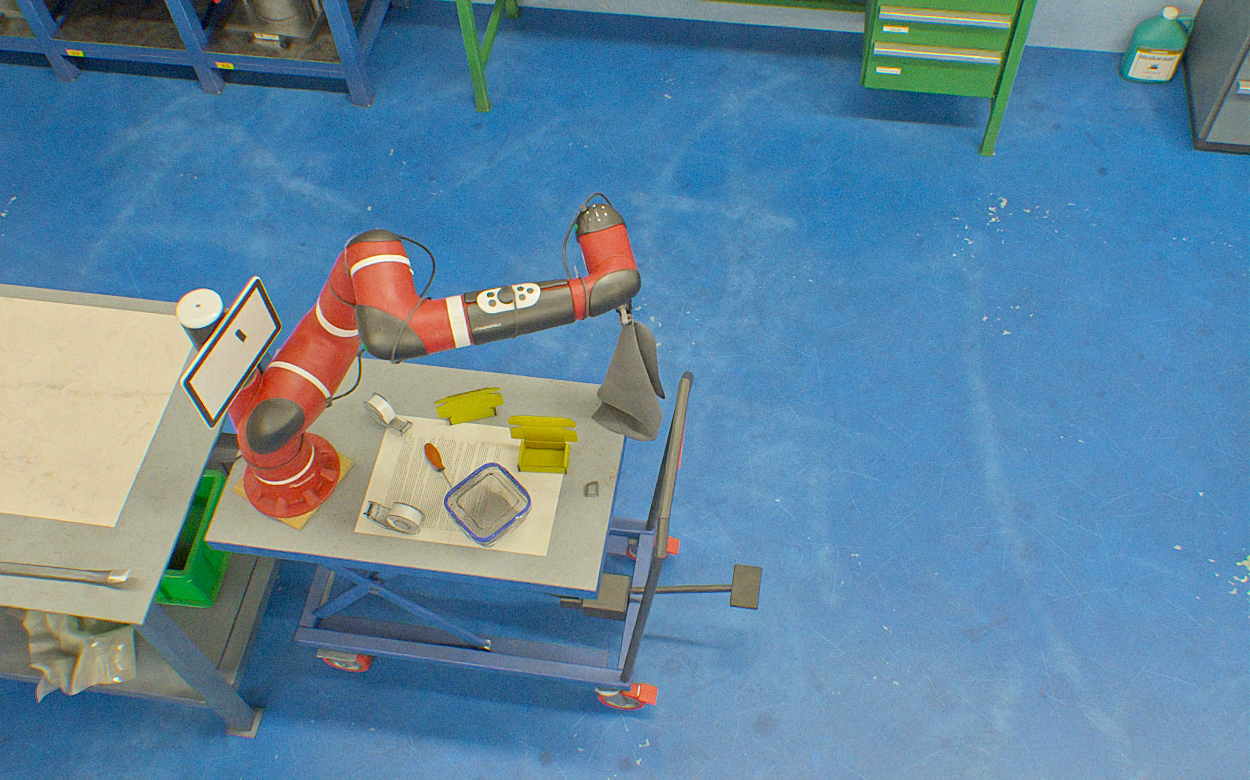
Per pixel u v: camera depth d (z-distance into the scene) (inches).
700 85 174.96
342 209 163.98
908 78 156.91
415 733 124.24
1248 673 124.97
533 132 170.82
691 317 152.20
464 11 158.88
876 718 123.61
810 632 128.89
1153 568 131.68
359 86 171.57
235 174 168.16
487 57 170.87
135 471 105.66
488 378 110.01
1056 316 150.53
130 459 106.34
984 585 131.20
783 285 154.52
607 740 123.23
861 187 163.24
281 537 101.81
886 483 138.42
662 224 160.75
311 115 174.07
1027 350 147.87
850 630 128.87
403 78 177.70
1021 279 153.86
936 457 140.08
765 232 159.44
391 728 124.60
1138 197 160.74
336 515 102.79
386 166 168.10
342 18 161.51
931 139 167.69
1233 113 156.71
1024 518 135.45
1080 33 174.17
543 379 109.76
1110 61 175.04
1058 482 137.80
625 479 139.76
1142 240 156.72
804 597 131.09
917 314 151.36
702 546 134.80
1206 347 147.29
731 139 168.88
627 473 140.19
